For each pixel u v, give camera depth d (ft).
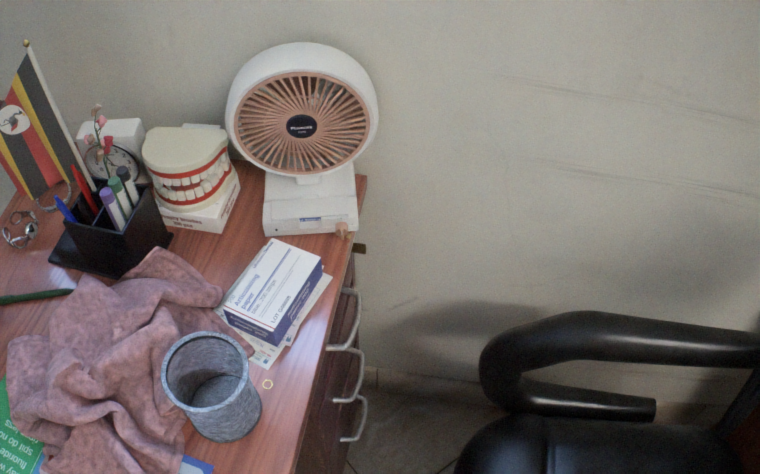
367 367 4.577
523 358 2.675
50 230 2.724
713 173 2.516
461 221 3.120
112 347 2.020
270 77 2.243
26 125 2.266
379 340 4.242
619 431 2.776
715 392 4.075
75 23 2.535
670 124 2.375
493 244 3.212
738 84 2.129
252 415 2.081
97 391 1.988
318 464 3.249
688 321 3.426
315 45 2.302
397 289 3.705
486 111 2.547
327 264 2.590
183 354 2.026
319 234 2.691
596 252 3.102
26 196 2.871
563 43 2.208
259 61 2.277
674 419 4.439
